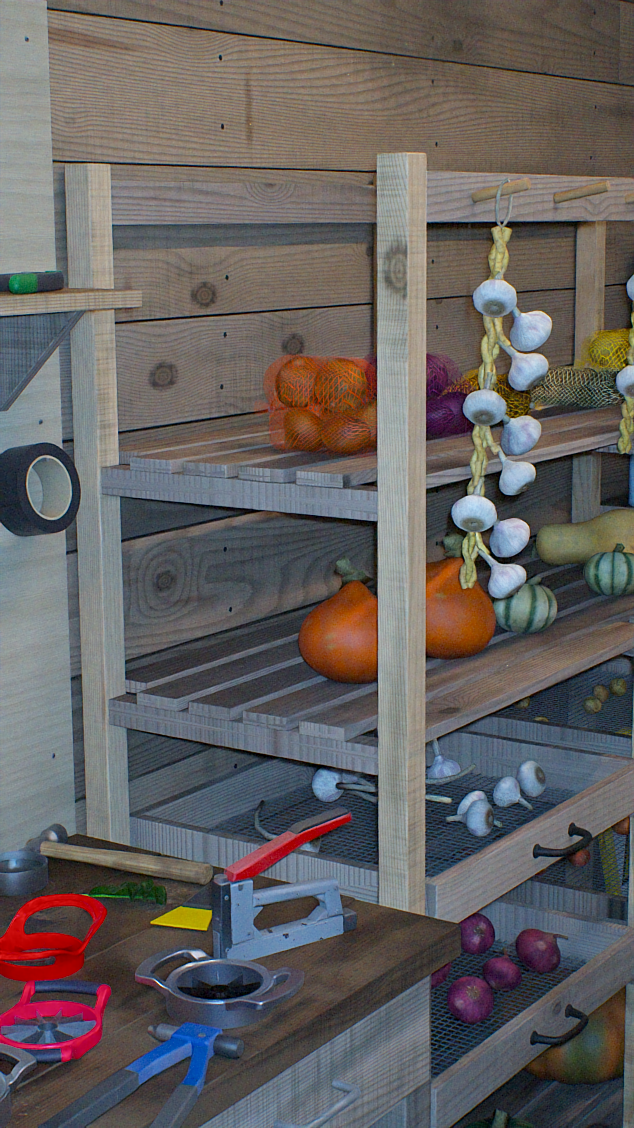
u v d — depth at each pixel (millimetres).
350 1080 2030
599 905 3067
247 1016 1903
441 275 3237
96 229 2395
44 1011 1924
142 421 2594
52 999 1973
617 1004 3291
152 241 2573
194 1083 1740
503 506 3517
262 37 2754
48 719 2445
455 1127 3167
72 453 2480
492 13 3295
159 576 2663
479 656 2657
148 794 2689
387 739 2250
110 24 2459
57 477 2343
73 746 2539
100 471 2449
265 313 2813
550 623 2795
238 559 2820
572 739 3045
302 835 2090
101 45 2448
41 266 2348
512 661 2645
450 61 3194
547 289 3579
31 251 2330
